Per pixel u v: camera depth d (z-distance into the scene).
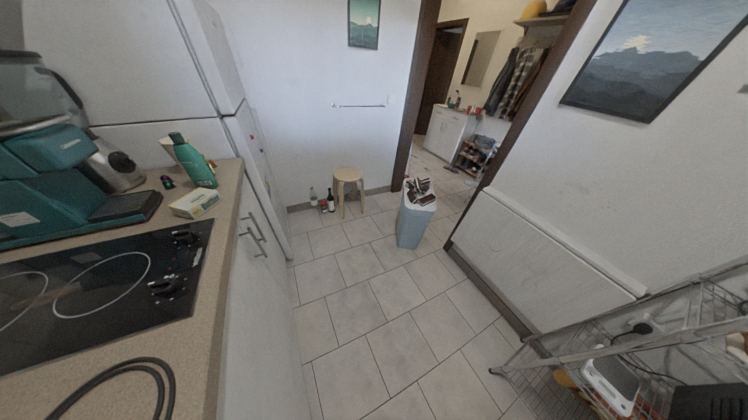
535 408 0.749
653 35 0.442
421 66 1.363
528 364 0.716
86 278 0.302
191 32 0.470
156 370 0.223
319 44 1.057
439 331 1.093
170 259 0.353
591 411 0.740
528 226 0.847
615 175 0.596
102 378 0.207
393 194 2.224
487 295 1.280
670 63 0.432
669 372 0.559
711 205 0.432
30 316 0.245
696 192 0.451
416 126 4.225
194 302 0.297
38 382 0.197
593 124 0.614
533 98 0.750
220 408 0.256
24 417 0.173
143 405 0.199
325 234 1.636
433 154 3.363
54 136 0.289
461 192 2.411
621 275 0.616
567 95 0.649
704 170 0.431
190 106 0.574
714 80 0.384
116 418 0.187
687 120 0.436
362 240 1.619
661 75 0.451
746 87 0.349
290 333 0.808
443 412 0.808
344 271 1.367
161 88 0.514
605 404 0.669
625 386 0.525
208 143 0.667
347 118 1.452
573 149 0.686
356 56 1.184
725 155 0.396
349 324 1.087
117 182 0.486
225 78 0.622
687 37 0.396
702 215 0.449
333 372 0.900
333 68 1.176
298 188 1.683
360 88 1.338
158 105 0.534
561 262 0.749
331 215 1.838
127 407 0.195
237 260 0.486
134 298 0.288
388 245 1.599
